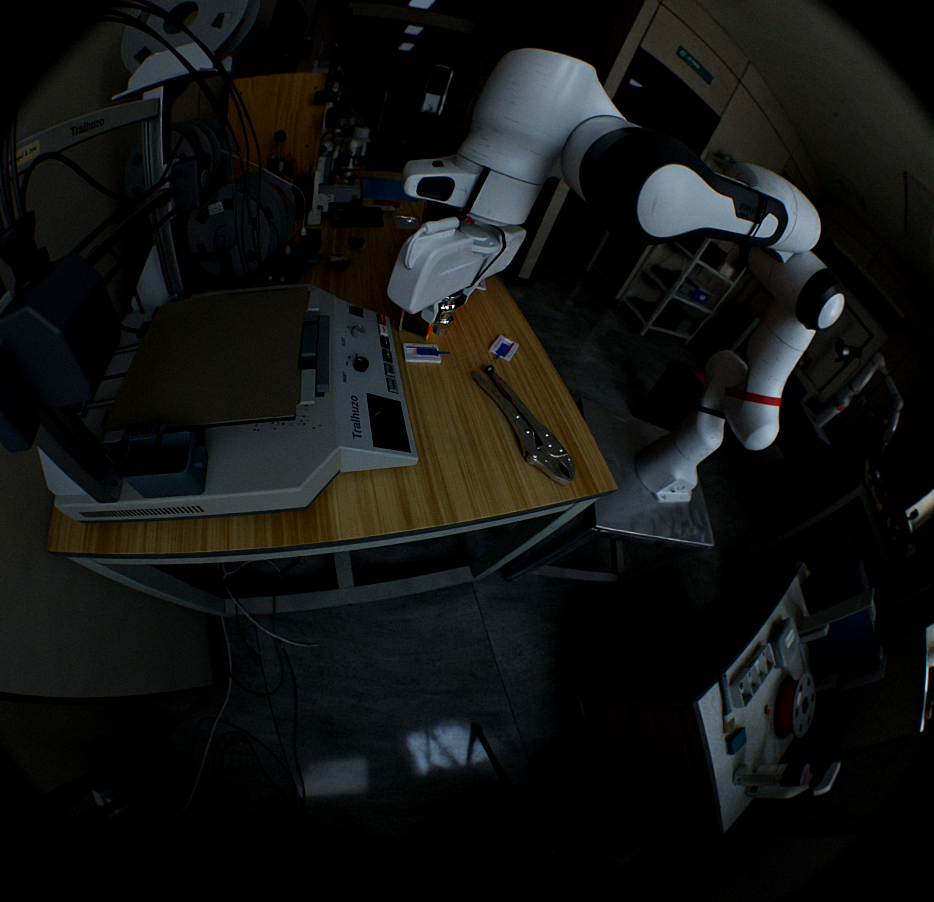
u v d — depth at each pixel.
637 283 2.709
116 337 0.130
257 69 0.572
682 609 1.229
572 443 0.533
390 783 0.618
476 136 0.200
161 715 0.469
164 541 0.265
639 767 0.517
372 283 0.639
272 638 0.785
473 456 0.462
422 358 0.538
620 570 1.114
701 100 1.076
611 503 0.726
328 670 0.789
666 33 0.651
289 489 0.291
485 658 0.945
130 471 0.185
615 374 2.113
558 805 0.646
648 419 1.789
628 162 0.151
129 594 0.370
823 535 1.257
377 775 0.625
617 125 0.159
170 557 0.271
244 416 0.283
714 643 0.675
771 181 0.176
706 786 0.320
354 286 0.618
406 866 0.414
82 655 0.177
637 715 0.569
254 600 0.759
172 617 0.510
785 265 0.283
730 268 2.181
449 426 0.480
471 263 0.318
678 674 0.614
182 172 0.217
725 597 1.062
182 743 0.448
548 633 1.045
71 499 0.178
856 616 0.396
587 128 0.179
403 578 1.031
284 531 0.329
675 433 0.711
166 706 0.498
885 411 1.608
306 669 0.768
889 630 0.401
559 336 2.160
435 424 0.475
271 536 0.320
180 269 0.331
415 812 0.568
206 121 0.300
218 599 0.684
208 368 0.298
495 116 0.175
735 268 2.692
